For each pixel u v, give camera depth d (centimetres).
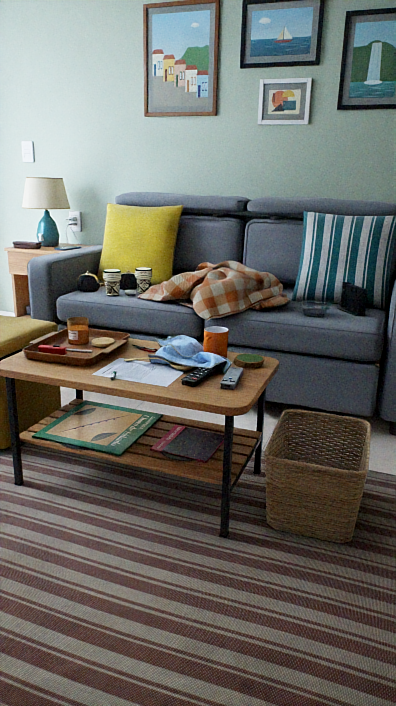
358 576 138.0
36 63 311.9
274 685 107.6
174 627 120.8
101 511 161.9
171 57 284.1
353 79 257.8
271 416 232.5
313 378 215.9
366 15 248.7
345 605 128.4
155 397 142.8
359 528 157.3
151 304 235.4
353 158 268.1
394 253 246.8
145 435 175.7
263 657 113.8
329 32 256.3
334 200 250.2
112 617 123.1
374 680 109.2
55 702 102.9
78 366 162.5
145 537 150.8
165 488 174.9
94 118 309.1
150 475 182.2
